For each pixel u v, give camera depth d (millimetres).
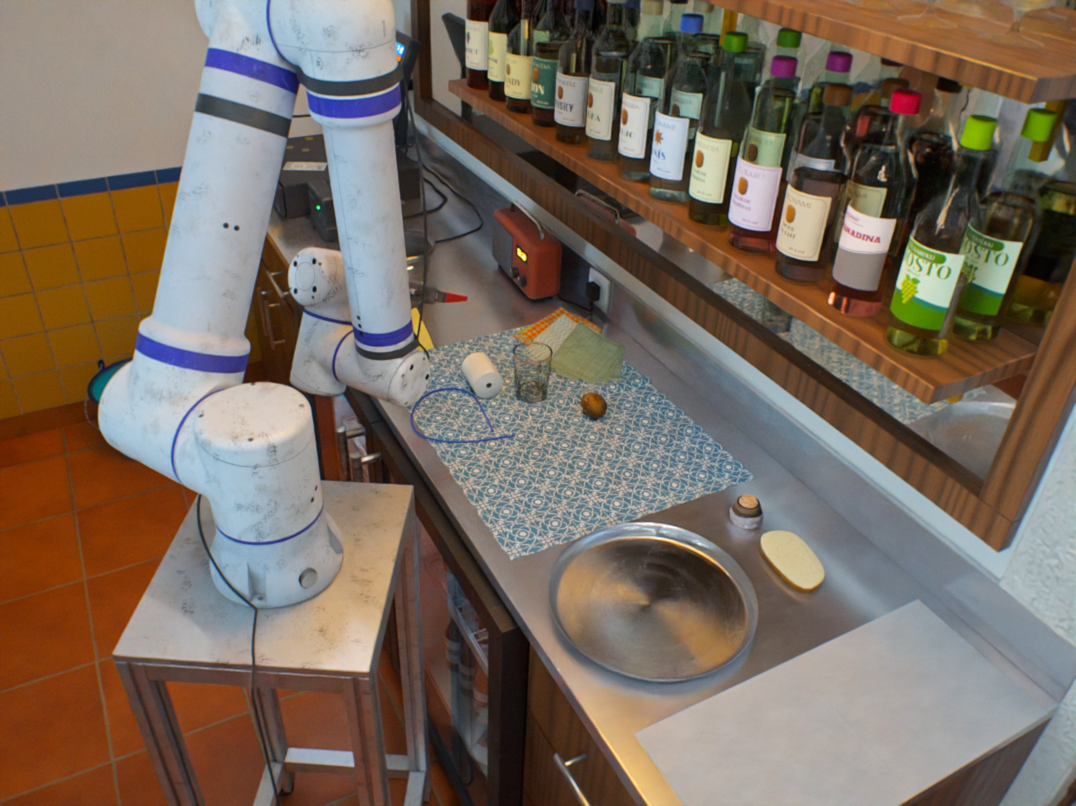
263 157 1218
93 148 2734
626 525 1470
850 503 1509
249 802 1999
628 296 1994
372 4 1110
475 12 1931
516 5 1964
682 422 1754
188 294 1225
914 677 1251
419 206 2626
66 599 2477
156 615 1260
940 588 1371
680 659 1264
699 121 1342
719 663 1261
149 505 2819
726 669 1255
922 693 1228
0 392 2980
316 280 1462
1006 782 1308
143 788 2014
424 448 1656
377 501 1483
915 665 1269
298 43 1136
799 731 1171
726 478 1612
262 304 2735
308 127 3023
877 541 1472
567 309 2127
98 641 2360
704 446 1691
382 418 1796
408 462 1681
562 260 2234
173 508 2812
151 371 1235
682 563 1426
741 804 1081
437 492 1564
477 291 2187
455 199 2681
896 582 1408
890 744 1158
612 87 1555
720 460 1656
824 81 1259
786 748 1149
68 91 2619
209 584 1314
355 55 1128
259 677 1215
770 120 1354
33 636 2363
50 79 2580
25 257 2799
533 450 1661
